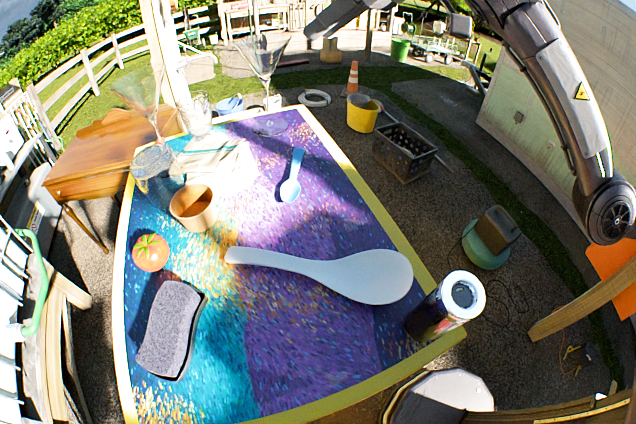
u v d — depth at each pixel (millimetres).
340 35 4496
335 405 215
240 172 424
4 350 281
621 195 120
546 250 1433
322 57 3804
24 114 1214
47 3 14023
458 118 2721
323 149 502
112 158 890
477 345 1054
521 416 362
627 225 118
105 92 3842
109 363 910
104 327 1048
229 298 297
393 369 241
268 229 371
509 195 1806
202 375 229
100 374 848
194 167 432
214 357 245
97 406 705
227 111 2166
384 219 387
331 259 339
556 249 1430
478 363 984
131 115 1118
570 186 1620
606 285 525
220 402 209
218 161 442
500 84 2121
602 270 596
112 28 4902
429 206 1730
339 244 355
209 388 219
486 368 955
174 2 1064
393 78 3485
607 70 782
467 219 1650
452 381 756
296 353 255
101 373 854
